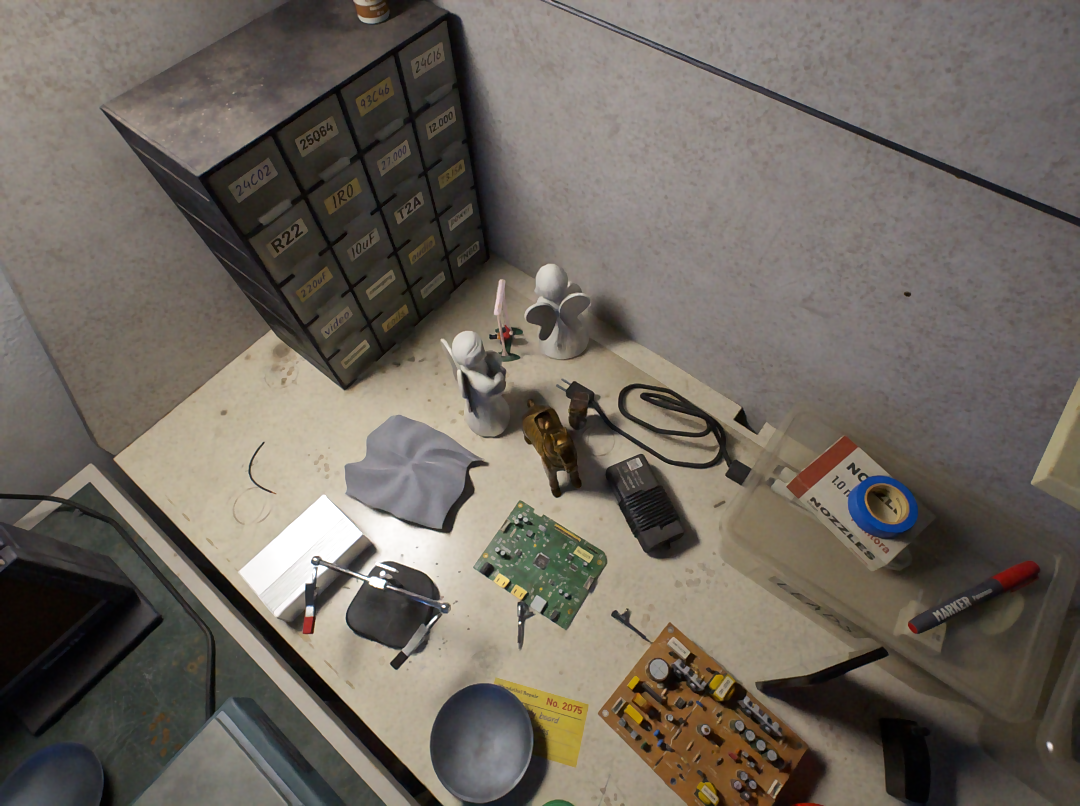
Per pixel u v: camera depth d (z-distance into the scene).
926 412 0.577
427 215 0.750
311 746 0.599
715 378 0.770
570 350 0.801
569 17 0.512
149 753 0.600
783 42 0.414
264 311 0.752
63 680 0.621
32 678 0.599
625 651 0.638
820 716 0.606
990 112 0.366
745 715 0.576
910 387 0.567
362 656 0.641
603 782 0.582
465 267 0.896
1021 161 0.374
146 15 0.526
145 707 0.619
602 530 0.702
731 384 0.756
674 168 0.559
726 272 0.616
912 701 0.611
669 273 0.677
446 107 0.694
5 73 0.475
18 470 0.708
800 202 0.498
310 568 0.648
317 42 0.562
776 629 0.646
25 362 0.645
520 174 0.722
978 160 0.389
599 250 0.731
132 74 0.542
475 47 0.613
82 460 0.768
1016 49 0.337
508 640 0.646
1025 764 0.584
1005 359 0.481
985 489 0.601
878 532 0.528
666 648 0.606
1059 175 0.367
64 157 0.537
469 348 0.640
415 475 0.698
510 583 0.673
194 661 0.640
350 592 0.673
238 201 0.517
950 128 0.386
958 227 0.429
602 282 0.778
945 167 0.218
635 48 0.493
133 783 0.588
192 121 0.509
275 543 0.660
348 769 0.589
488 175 0.768
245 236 0.543
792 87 0.432
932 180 0.417
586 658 0.636
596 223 0.696
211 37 0.577
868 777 0.580
